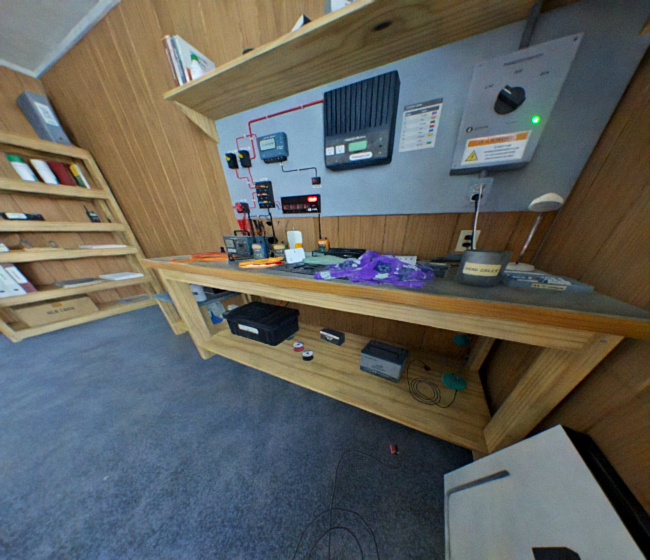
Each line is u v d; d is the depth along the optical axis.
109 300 2.023
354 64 0.666
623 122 0.496
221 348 1.149
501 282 0.522
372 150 0.737
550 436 0.404
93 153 1.592
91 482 0.635
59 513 0.565
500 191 0.696
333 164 0.816
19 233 1.506
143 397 0.959
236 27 0.803
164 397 0.959
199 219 1.443
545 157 0.617
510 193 0.687
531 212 0.703
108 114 1.322
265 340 1.172
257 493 0.611
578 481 0.328
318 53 0.625
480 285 0.475
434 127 0.687
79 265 1.799
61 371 1.131
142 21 0.945
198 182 1.279
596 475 0.316
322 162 0.892
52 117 1.370
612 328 0.316
